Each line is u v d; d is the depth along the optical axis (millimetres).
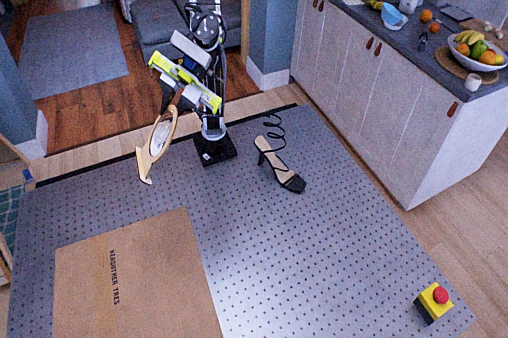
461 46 1490
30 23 3763
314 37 2488
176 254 883
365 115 2169
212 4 639
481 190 2286
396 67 1803
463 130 1652
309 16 2490
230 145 1166
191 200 1015
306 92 2940
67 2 4243
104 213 963
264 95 2926
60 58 3219
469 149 1901
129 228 929
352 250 923
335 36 2242
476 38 1478
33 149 2225
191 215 977
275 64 2873
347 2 2064
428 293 784
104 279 821
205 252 897
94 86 2916
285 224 973
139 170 653
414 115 1767
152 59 673
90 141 2420
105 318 756
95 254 866
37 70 3061
